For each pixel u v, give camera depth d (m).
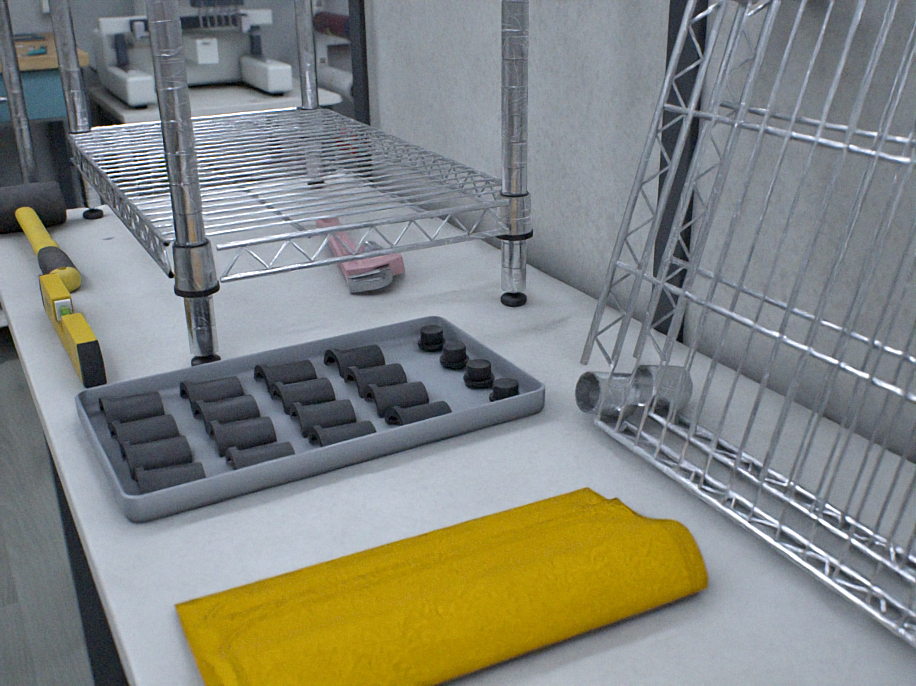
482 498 0.689
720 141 0.854
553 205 1.105
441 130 1.306
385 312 1.016
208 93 3.214
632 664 0.534
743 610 0.574
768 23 0.652
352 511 0.676
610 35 0.958
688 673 0.527
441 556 0.603
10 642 1.867
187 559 0.627
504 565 0.582
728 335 0.893
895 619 0.547
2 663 1.815
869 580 0.588
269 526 0.660
